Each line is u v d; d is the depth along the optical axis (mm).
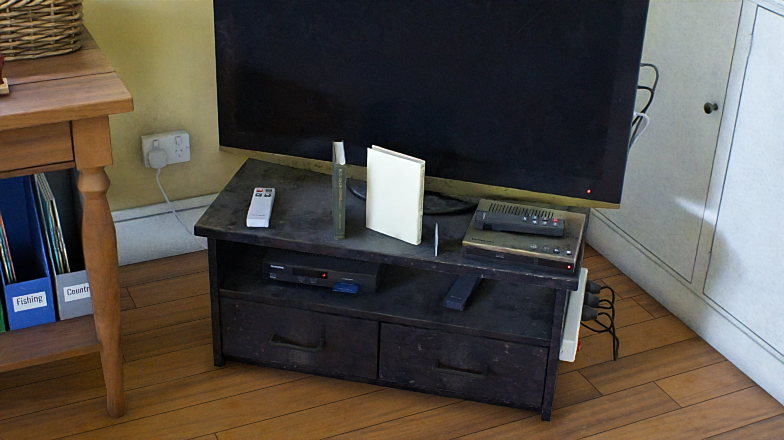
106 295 2298
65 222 2601
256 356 2578
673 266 2873
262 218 2414
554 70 2326
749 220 2581
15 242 2570
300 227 2432
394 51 2398
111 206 2943
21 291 2357
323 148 2551
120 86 2125
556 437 2451
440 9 2329
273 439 2415
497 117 2407
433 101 2428
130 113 2849
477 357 2443
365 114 2484
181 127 2927
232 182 2607
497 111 2400
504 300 2514
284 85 2503
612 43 2268
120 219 2958
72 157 2131
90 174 2174
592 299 2610
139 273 2986
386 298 2505
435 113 2440
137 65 2800
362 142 2518
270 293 2508
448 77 2394
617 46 2268
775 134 2455
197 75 2881
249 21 2453
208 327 2777
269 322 2525
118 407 2446
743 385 2637
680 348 2763
